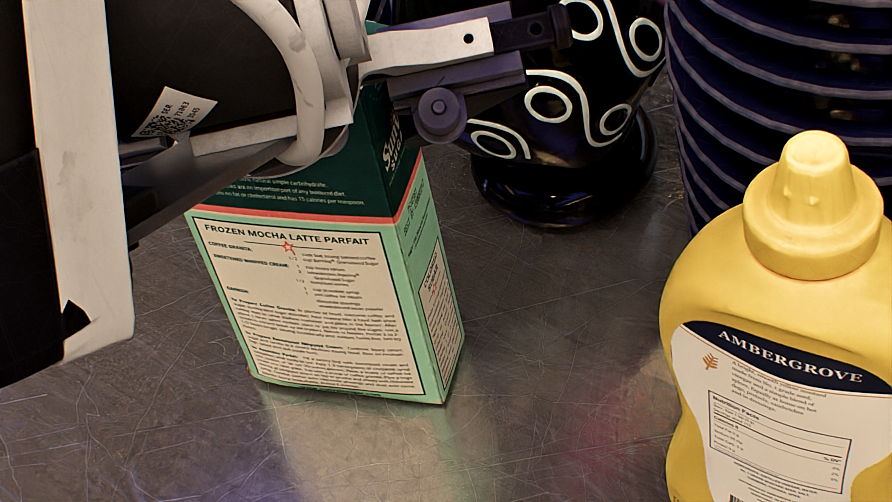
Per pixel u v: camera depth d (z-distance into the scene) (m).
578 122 0.591
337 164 0.501
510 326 0.621
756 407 0.454
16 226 0.231
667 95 0.705
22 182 0.230
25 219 0.232
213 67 0.286
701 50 0.501
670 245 0.638
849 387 0.426
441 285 0.575
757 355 0.433
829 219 0.399
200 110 0.295
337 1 0.289
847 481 0.461
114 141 0.245
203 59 0.284
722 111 0.507
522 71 0.416
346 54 0.303
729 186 0.535
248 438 0.603
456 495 0.567
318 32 0.284
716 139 0.525
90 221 0.243
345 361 0.586
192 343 0.645
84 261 0.242
